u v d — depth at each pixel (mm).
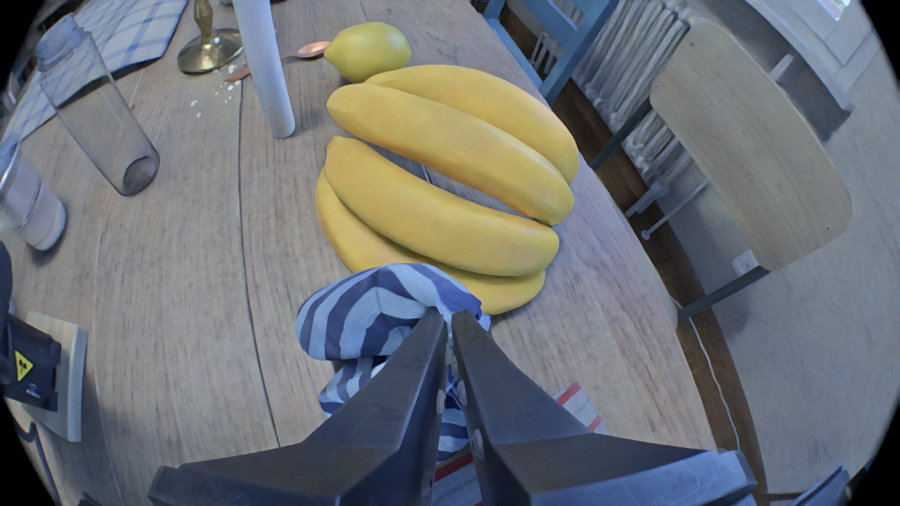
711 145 465
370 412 57
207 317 191
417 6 381
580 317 231
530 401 57
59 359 133
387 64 266
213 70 288
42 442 104
